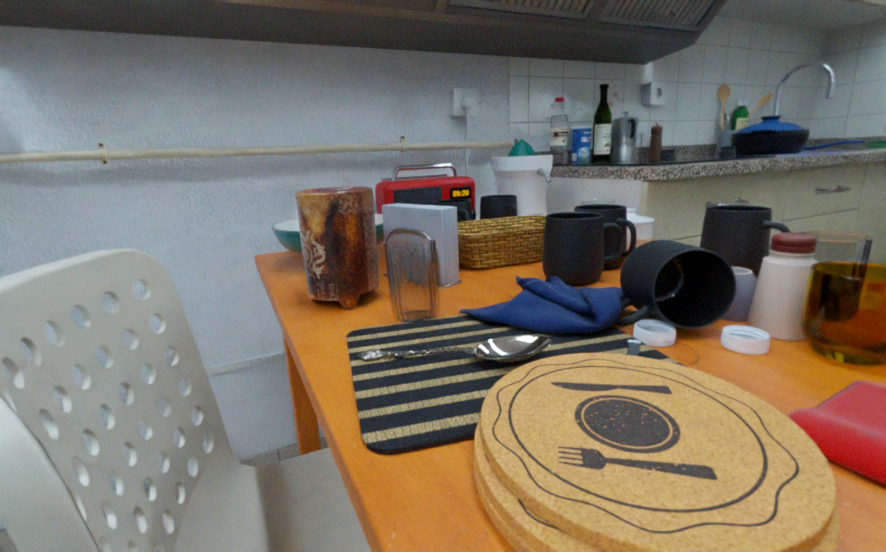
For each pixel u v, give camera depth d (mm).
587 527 215
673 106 1856
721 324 528
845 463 284
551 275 711
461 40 1308
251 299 1297
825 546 211
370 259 645
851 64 2134
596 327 491
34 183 1035
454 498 278
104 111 1063
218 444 686
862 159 1413
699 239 1210
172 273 1195
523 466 256
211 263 1231
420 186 1083
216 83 1149
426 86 1390
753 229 677
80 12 938
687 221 1173
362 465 312
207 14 1002
